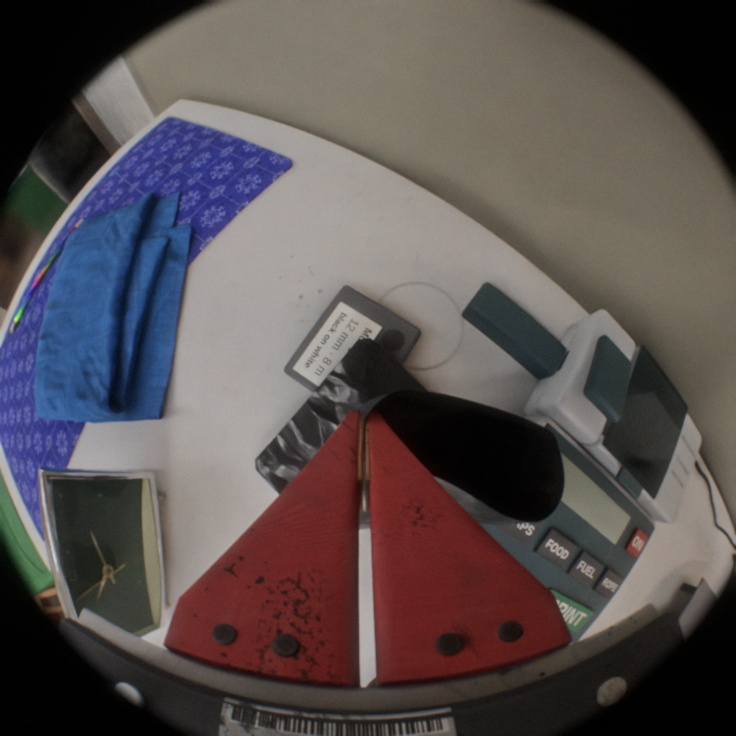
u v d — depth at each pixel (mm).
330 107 217
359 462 89
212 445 195
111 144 1204
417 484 79
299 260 219
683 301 142
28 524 163
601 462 164
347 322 192
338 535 62
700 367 161
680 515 189
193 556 180
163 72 230
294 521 65
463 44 103
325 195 231
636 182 112
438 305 216
